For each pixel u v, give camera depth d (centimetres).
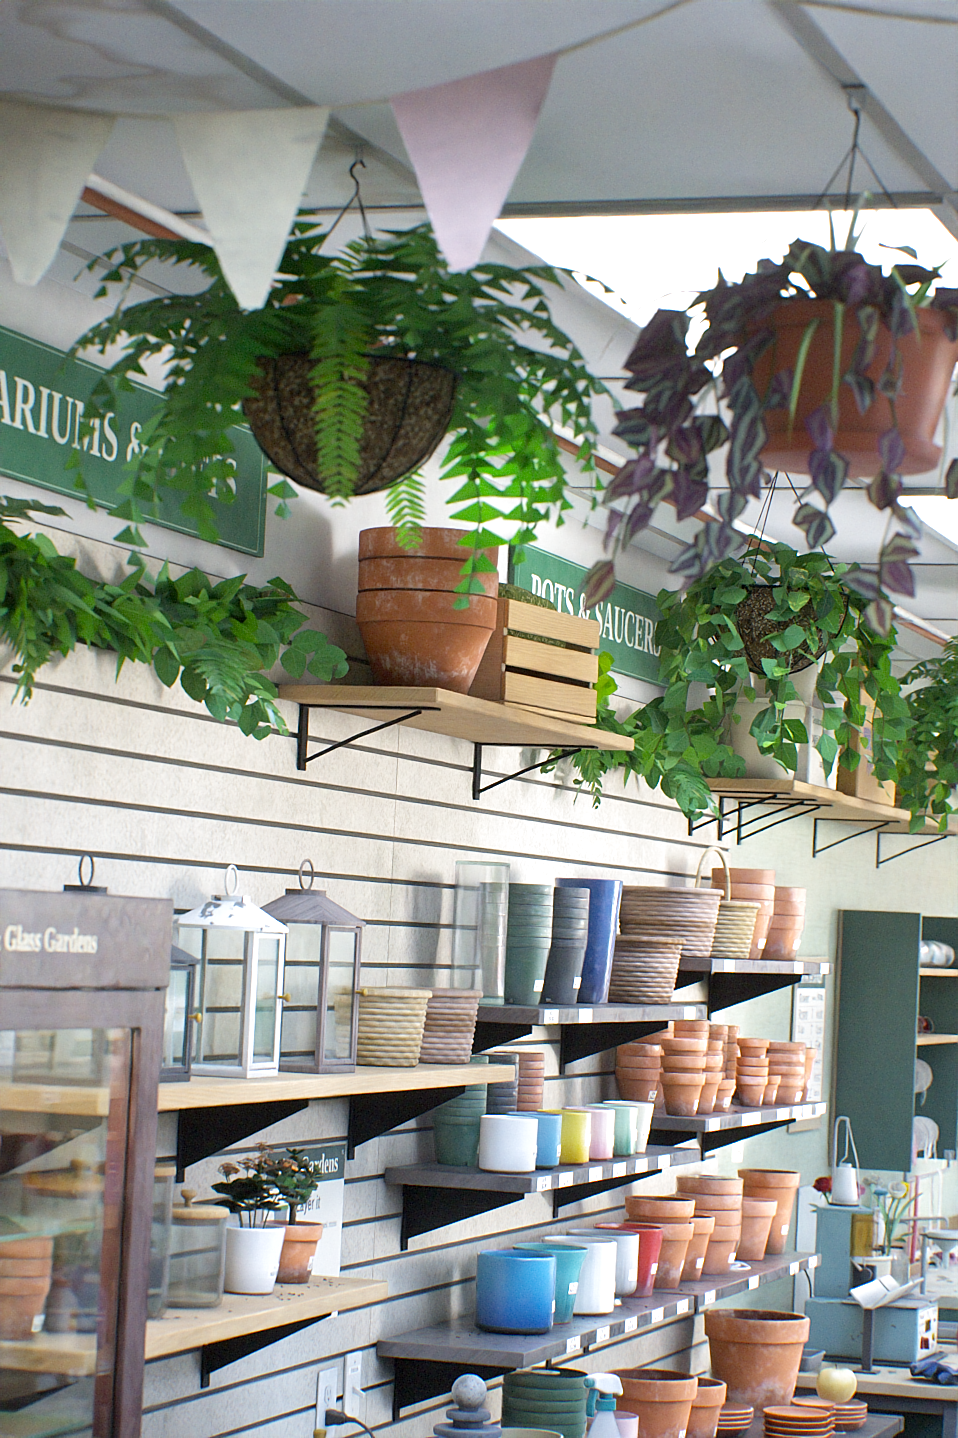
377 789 592.5
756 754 780.5
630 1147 657.9
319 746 565.4
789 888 806.5
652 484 338.7
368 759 587.8
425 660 557.9
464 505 639.6
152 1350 442.4
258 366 369.2
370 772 588.9
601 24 326.3
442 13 325.0
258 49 341.5
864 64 336.3
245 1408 541.2
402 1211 610.1
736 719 587.1
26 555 431.4
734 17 321.6
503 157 296.3
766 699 778.6
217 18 330.5
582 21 325.5
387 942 599.2
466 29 330.4
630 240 421.8
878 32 324.3
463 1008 576.2
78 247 446.1
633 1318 655.3
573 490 662.7
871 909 1001.4
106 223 430.6
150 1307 462.5
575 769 705.3
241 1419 539.7
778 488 645.9
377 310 364.3
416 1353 595.4
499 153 296.5
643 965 685.1
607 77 346.2
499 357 370.7
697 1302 702.3
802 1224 922.3
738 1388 790.8
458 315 355.1
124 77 355.4
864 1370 834.9
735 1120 728.8
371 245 354.0
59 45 343.5
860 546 733.9
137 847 496.5
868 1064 951.2
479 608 559.8
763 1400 790.2
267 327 350.8
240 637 503.4
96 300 483.2
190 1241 518.5
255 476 537.5
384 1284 526.4
